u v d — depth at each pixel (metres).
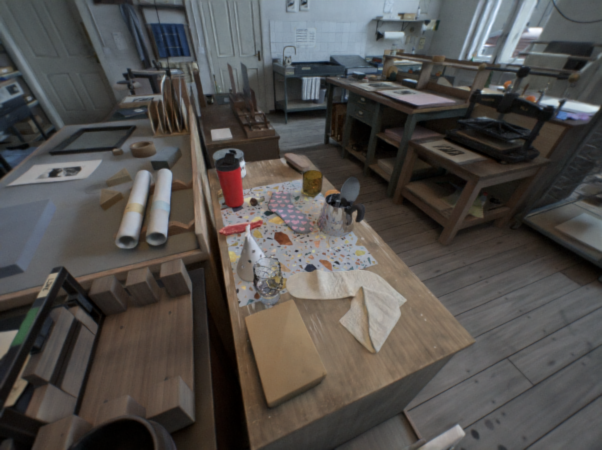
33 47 3.506
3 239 0.693
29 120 3.726
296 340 0.463
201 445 0.386
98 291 0.497
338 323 0.547
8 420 0.295
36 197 0.927
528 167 1.748
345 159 3.322
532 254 1.954
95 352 0.478
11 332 0.522
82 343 0.448
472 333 1.441
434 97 2.208
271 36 4.286
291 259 0.695
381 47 5.084
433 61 2.401
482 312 1.549
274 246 0.735
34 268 0.660
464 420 1.121
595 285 1.724
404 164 2.242
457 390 1.213
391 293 0.608
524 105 1.675
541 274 1.795
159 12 3.633
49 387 0.360
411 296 0.605
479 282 1.731
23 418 0.313
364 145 3.279
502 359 1.330
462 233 2.144
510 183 2.166
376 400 0.553
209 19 3.877
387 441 0.793
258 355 0.441
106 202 0.866
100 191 0.966
